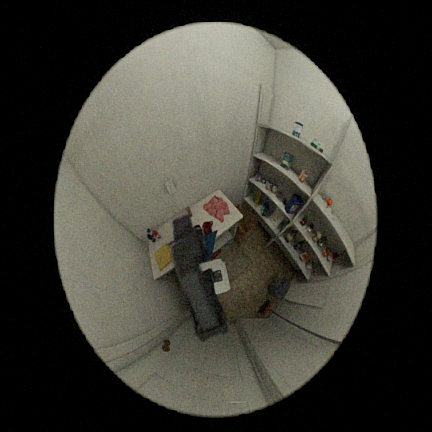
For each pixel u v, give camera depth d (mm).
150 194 570
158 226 811
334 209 371
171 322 477
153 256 651
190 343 395
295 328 362
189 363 209
